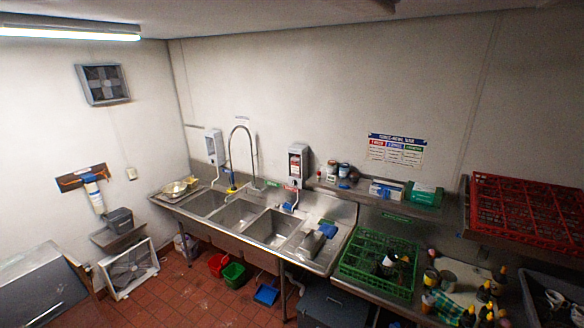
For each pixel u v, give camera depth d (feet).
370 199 6.045
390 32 5.455
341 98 6.535
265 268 7.481
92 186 7.652
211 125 9.529
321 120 7.058
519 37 4.481
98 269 8.609
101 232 8.415
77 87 7.205
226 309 8.399
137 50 8.384
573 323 4.825
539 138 4.820
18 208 6.628
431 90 5.442
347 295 7.543
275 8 3.719
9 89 6.109
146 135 9.165
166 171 10.138
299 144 7.638
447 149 5.686
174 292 9.059
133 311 8.425
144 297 8.904
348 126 6.708
